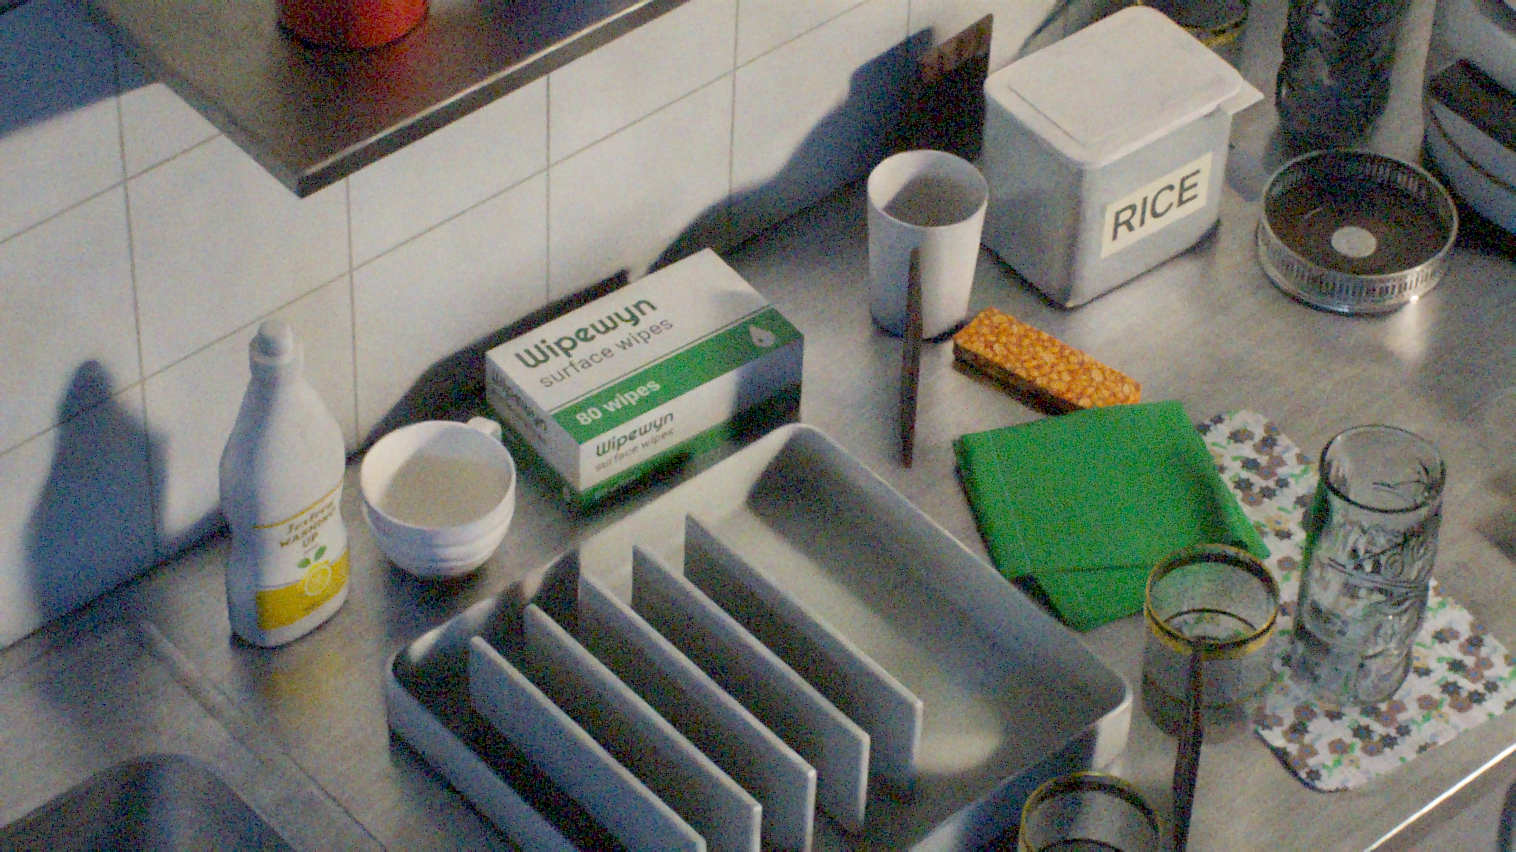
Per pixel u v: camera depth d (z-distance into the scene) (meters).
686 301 2.761
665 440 2.716
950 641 2.637
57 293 2.467
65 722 2.565
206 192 2.506
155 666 2.599
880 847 2.519
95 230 2.460
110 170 2.441
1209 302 2.870
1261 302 2.872
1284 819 2.552
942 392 2.799
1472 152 2.891
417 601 2.649
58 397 2.516
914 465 2.750
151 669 2.597
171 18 2.258
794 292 2.861
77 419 2.538
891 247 2.780
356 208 2.604
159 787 2.564
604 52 2.683
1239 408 2.799
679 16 2.714
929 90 2.867
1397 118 3.012
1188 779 2.468
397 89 2.224
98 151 2.426
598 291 2.814
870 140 2.928
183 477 2.632
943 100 2.887
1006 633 2.638
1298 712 2.609
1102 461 2.742
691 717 2.521
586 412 2.685
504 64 2.242
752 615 2.582
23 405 2.499
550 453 2.703
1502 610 2.680
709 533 2.581
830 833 2.525
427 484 2.691
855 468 2.688
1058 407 2.787
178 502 2.642
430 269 2.684
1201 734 2.440
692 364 2.720
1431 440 2.785
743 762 2.497
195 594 2.646
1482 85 2.838
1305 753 2.586
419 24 2.262
